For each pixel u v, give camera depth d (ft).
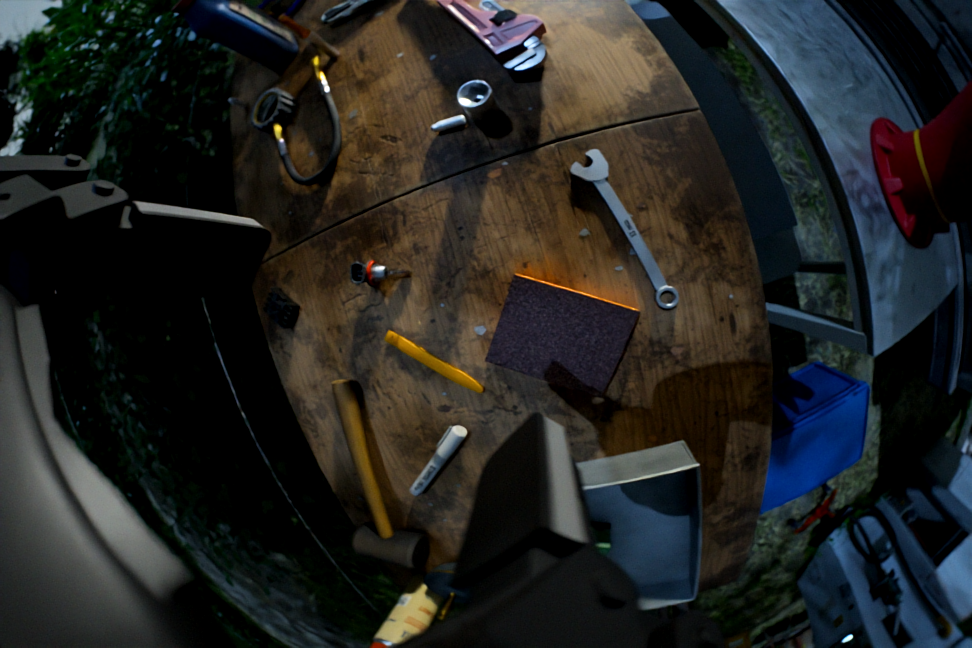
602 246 0.890
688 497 0.895
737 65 2.441
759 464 0.818
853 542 1.686
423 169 1.005
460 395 1.095
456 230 1.007
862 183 0.587
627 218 0.841
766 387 0.791
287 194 1.190
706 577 0.915
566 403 0.993
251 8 0.737
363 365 1.196
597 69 0.788
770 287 2.900
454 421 1.120
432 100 0.954
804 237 2.652
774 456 2.220
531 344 0.953
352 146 1.068
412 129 0.992
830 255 2.547
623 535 0.994
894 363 2.202
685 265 0.827
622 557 1.009
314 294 1.215
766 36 0.573
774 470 2.225
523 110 0.881
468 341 1.054
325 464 1.382
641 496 0.953
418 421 1.165
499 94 0.891
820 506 2.669
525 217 0.940
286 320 1.241
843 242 0.751
